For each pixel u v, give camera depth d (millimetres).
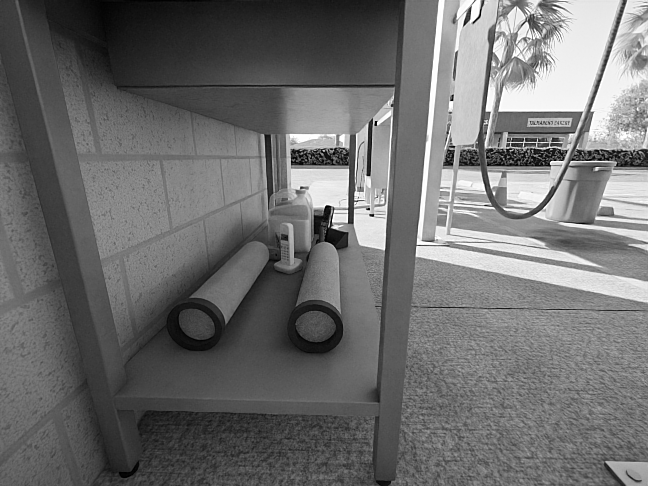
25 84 379
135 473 581
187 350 639
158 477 574
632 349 963
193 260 947
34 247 446
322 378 560
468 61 1623
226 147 1221
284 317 772
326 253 953
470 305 1246
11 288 415
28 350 439
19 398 427
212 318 616
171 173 815
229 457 613
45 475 467
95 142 556
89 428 550
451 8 1756
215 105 707
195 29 501
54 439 481
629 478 564
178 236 855
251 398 513
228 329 717
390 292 444
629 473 569
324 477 575
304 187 1404
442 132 1946
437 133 1949
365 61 507
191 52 510
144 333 706
